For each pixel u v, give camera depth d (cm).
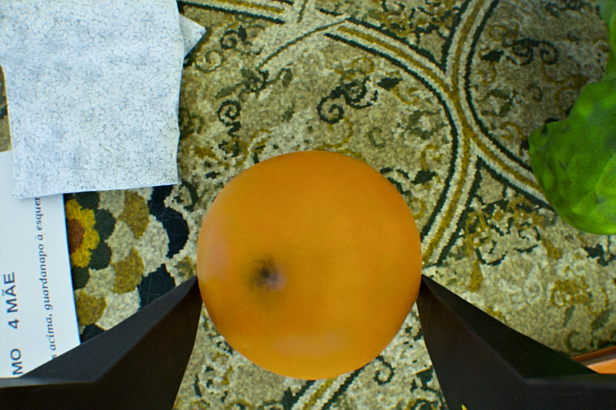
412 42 17.0
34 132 15.3
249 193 10.1
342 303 9.1
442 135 16.4
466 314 9.5
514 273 15.6
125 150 15.0
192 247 15.8
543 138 13.2
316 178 10.0
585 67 16.8
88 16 13.8
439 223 15.9
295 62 16.9
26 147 15.5
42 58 15.1
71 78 15.6
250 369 15.2
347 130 16.4
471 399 8.7
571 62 16.8
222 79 16.8
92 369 7.1
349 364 10.1
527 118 16.5
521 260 15.6
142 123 15.2
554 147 11.3
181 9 17.3
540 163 13.0
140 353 8.4
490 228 15.8
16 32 13.2
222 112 16.6
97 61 15.7
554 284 15.5
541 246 15.7
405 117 16.5
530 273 15.6
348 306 9.2
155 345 9.1
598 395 5.1
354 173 10.6
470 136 16.4
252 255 9.6
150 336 8.8
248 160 16.3
